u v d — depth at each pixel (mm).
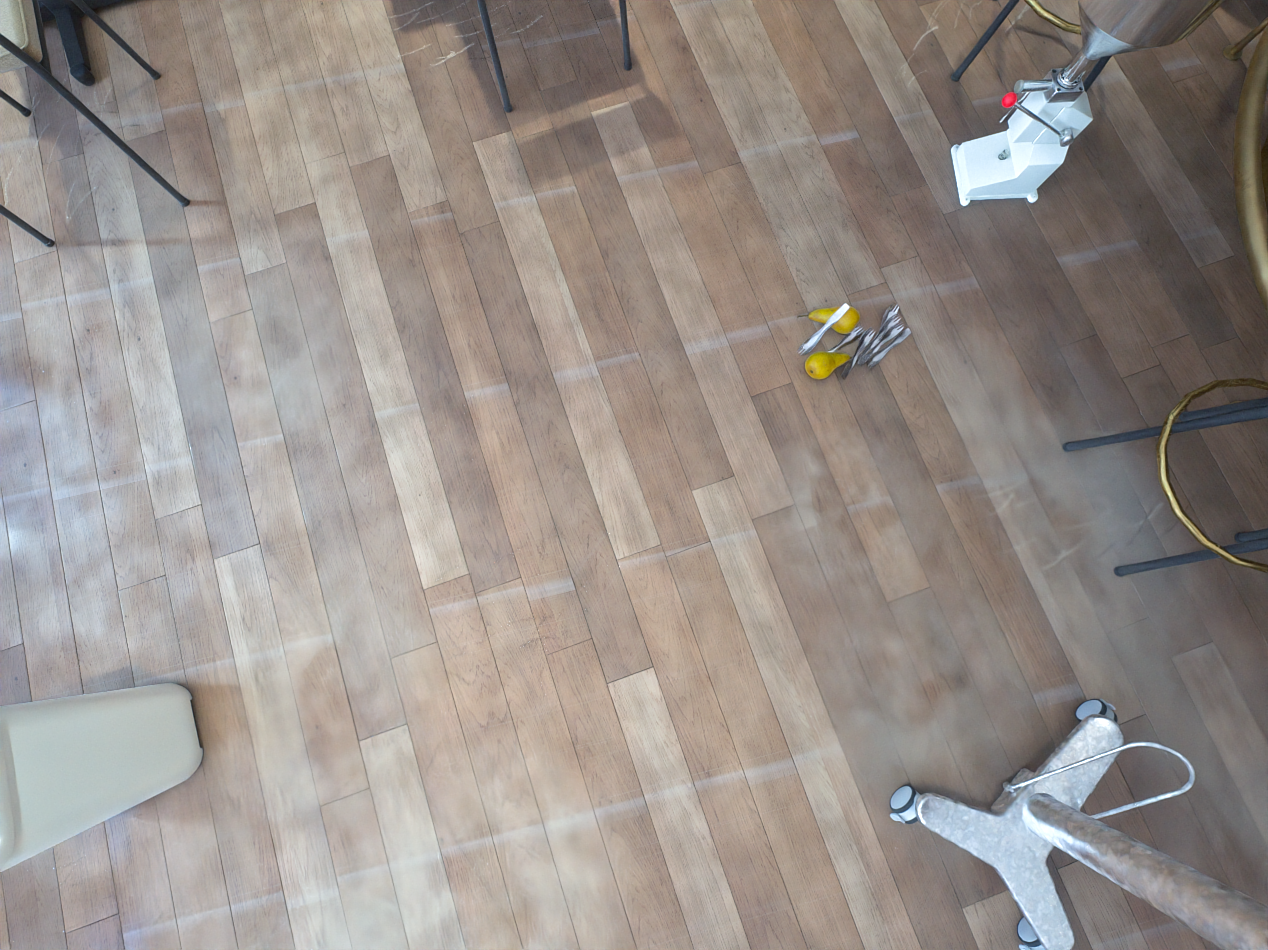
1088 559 1514
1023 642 1473
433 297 1657
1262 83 1534
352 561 1512
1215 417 1210
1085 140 1759
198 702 1443
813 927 1348
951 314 1648
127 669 1459
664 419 1587
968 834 1293
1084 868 1372
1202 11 1110
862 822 1391
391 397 1598
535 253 1684
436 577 1503
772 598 1493
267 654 1466
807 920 1351
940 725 1434
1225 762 1418
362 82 1797
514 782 1408
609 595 1496
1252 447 1572
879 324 1641
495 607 1488
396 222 1703
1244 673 1458
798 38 1830
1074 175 1735
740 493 1547
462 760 1417
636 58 1815
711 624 1481
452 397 1598
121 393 1600
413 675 1456
